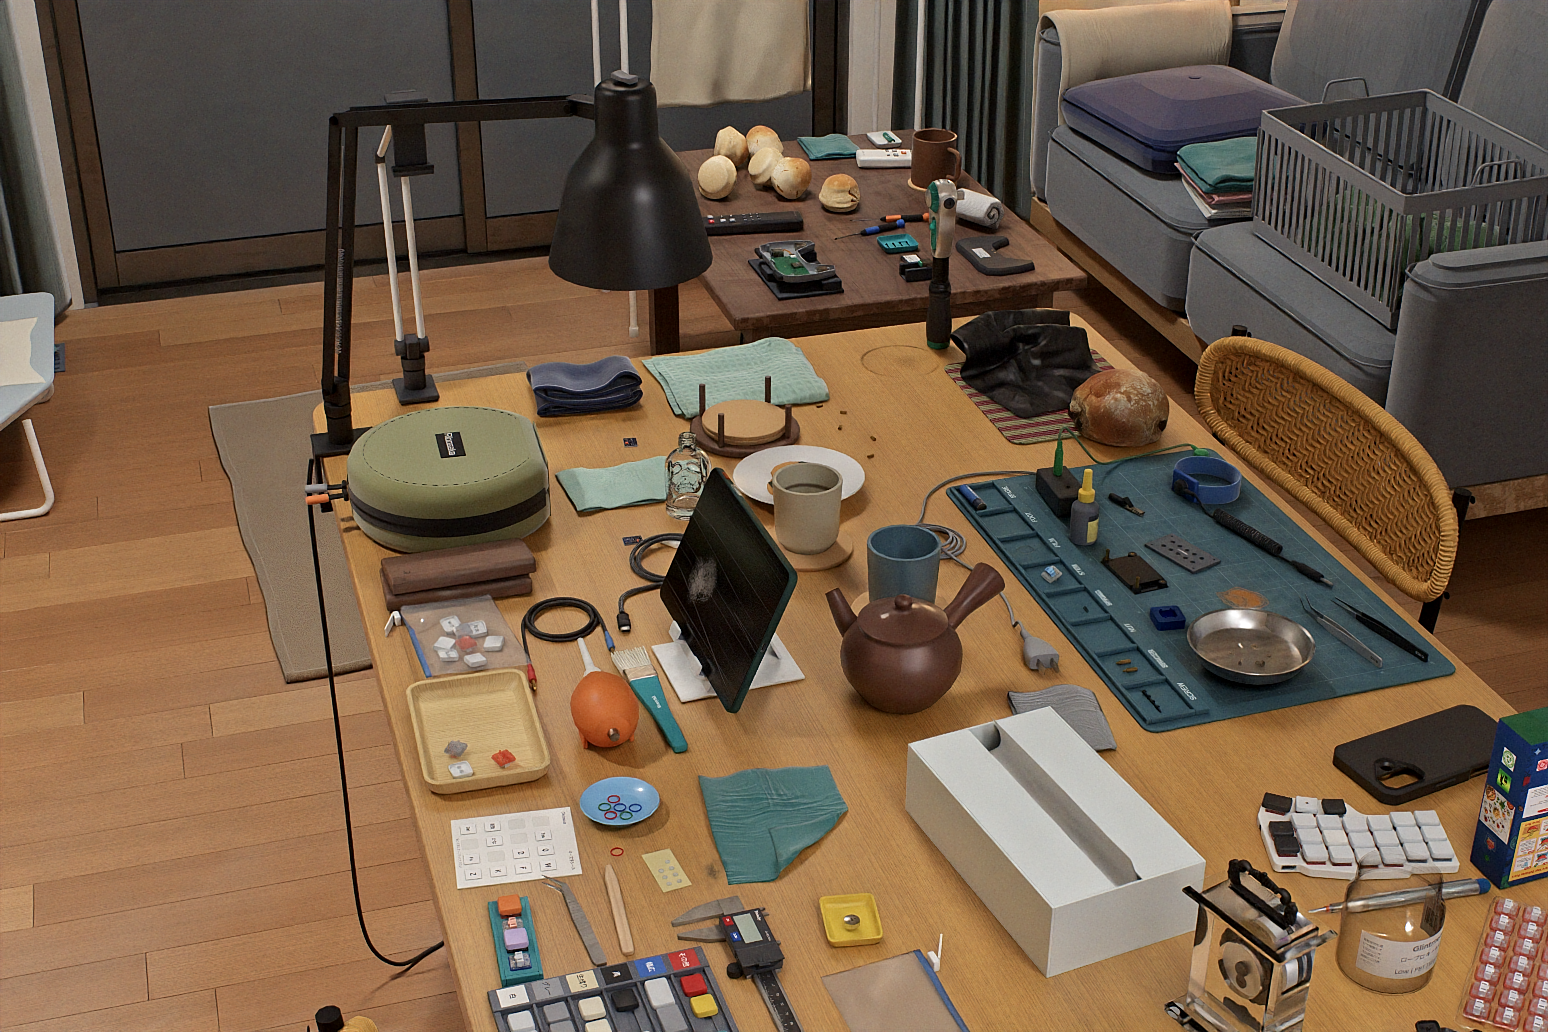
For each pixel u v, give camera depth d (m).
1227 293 3.530
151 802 2.791
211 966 2.500
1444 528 1.928
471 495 1.904
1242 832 1.566
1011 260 3.376
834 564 1.917
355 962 2.508
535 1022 1.377
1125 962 1.436
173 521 3.488
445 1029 2.405
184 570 3.343
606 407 2.212
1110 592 1.875
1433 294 3.002
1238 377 2.276
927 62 4.483
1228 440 2.293
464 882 1.511
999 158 4.584
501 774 1.605
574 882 1.513
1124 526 1.984
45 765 2.866
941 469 2.094
